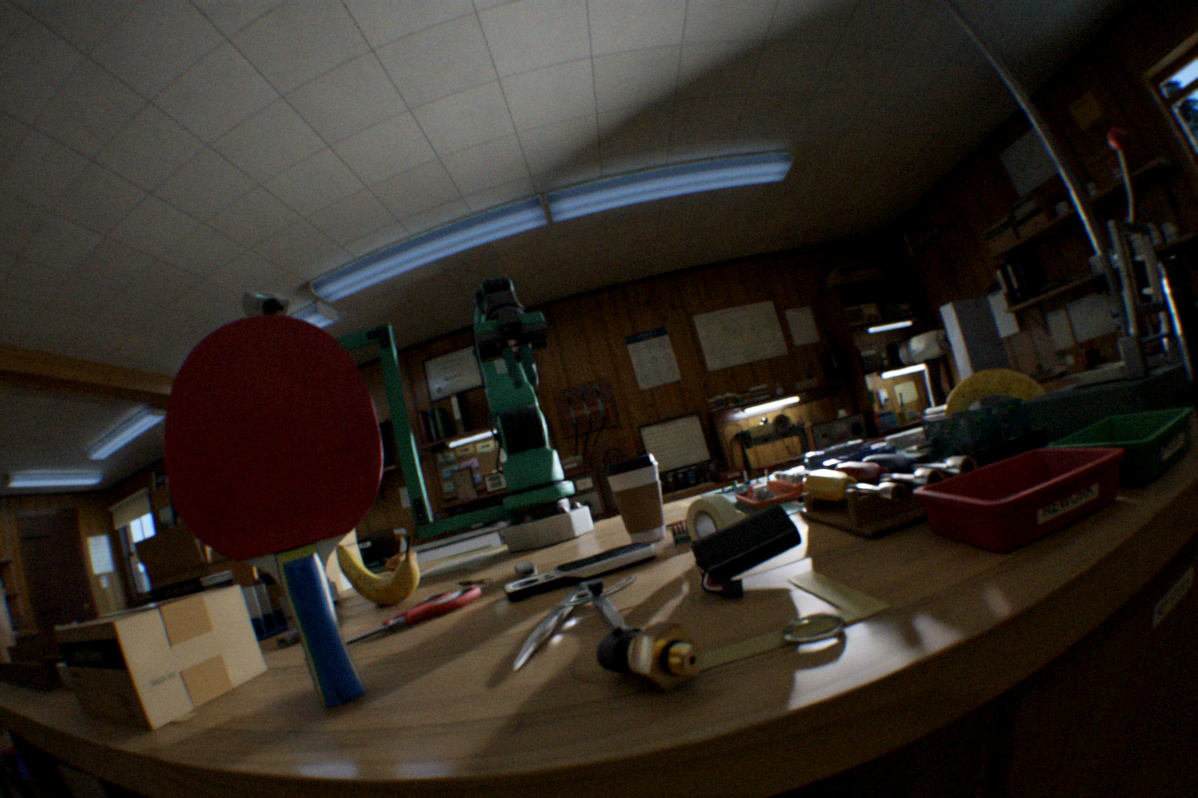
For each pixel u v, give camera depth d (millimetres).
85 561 2976
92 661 208
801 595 261
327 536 268
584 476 2996
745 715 155
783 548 306
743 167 1879
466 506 3027
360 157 1286
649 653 190
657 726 165
